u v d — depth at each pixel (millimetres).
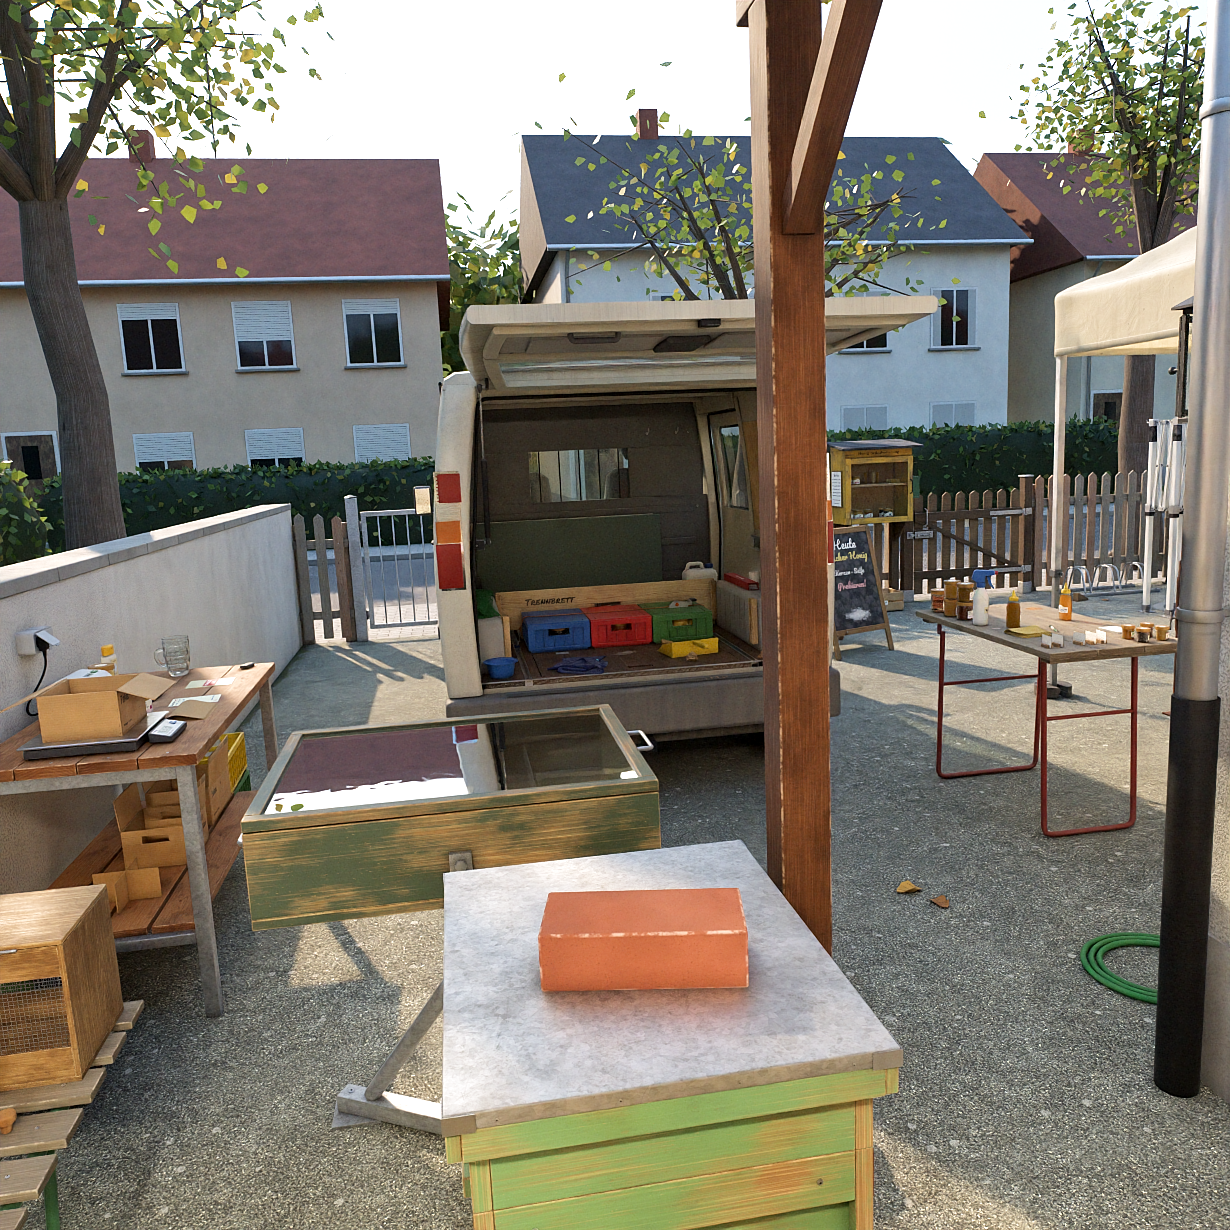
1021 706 5436
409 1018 2661
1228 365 1953
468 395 3924
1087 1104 2198
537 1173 971
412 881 1756
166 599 4521
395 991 2801
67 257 6127
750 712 4221
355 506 8165
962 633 7531
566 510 5889
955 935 2970
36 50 5024
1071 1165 2017
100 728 2621
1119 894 3184
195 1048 2568
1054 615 4082
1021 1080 2290
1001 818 3861
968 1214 1902
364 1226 1942
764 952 1194
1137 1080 2271
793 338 1380
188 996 2825
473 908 1347
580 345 3060
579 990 1127
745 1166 1010
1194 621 2042
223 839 3284
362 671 7155
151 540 4387
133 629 4035
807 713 1469
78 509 6263
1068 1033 2460
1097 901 3143
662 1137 988
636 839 1817
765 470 1445
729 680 4192
